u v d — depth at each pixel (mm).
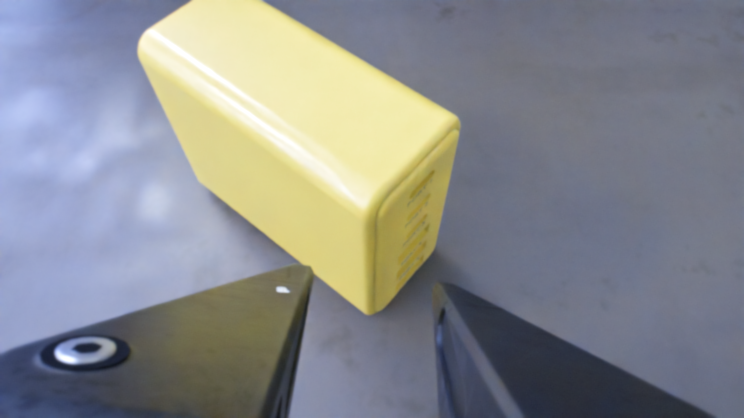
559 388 60
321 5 218
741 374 141
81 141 182
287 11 216
